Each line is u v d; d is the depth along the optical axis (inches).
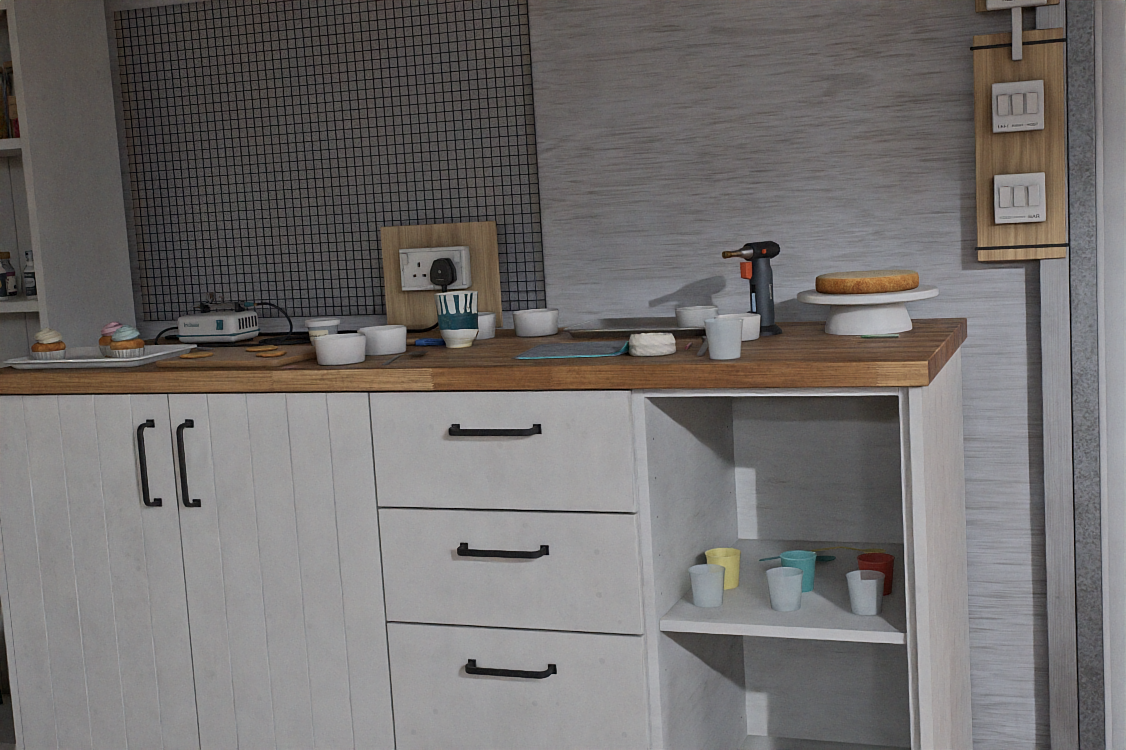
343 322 126.71
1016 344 107.21
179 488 103.27
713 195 113.79
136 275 133.57
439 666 97.83
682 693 98.13
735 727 111.44
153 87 130.65
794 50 110.04
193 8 128.08
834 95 109.42
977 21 105.08
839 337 97.31
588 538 92.74
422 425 95.81
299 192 126.30
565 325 119.46
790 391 87.69
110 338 111.38
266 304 119.35
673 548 96.62
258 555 101.70
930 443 87.74
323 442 98.63
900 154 108.19
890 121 108.12
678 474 97.95
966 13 105.25
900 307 98.92
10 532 109.13
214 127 128.96
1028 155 102.43
